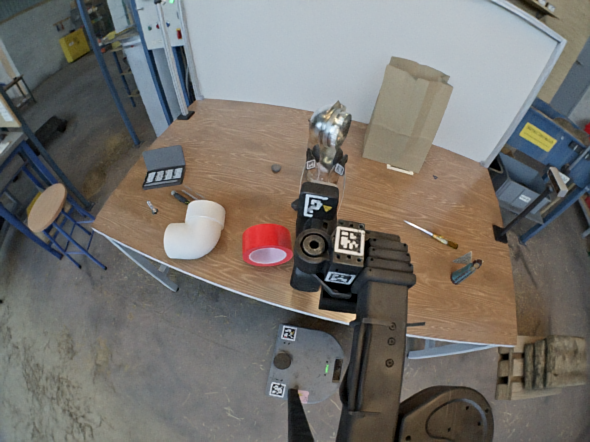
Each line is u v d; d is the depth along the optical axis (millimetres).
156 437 740
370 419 156
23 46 2803
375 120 660
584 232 1480
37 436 504
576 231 1549
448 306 517
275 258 559
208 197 674
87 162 1763
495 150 747
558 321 1049
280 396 820
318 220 344
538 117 714
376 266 234
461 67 574
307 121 892
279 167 724
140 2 732
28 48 2999
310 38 672
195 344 1051
